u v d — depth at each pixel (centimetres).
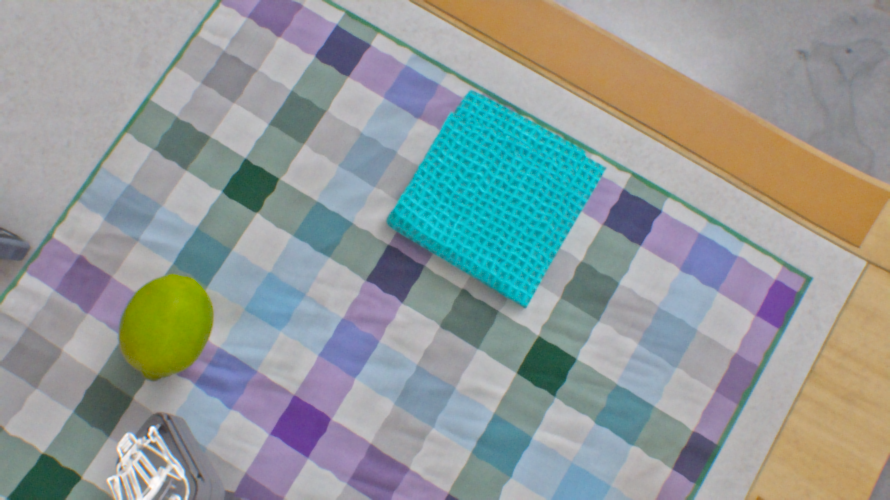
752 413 37.6
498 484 37.0
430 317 38.5
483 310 38.6
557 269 39.0
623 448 37.3
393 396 37.8
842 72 135.8
